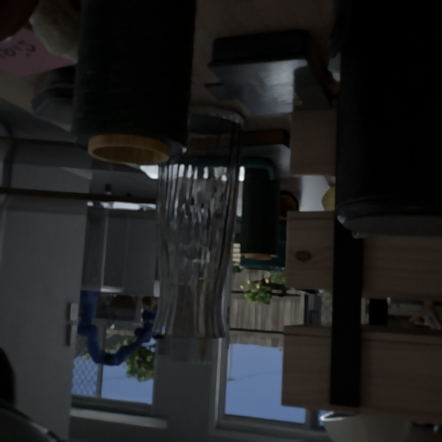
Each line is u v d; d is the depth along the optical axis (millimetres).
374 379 450
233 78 415
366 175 253
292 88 428
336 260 466
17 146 3164
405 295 684
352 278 460
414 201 239
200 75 469
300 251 483
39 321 3929
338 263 466
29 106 570
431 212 240
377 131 252
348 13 267
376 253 463
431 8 248
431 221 252
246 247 807
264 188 811
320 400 461
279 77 409
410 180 241
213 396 5880
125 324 6866
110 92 248
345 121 271
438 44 246
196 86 493
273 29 384
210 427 5845
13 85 515
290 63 384
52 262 4060
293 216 490
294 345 474
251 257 838
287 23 375
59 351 4138
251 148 616
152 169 690
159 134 251
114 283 5413
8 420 68
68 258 4236
